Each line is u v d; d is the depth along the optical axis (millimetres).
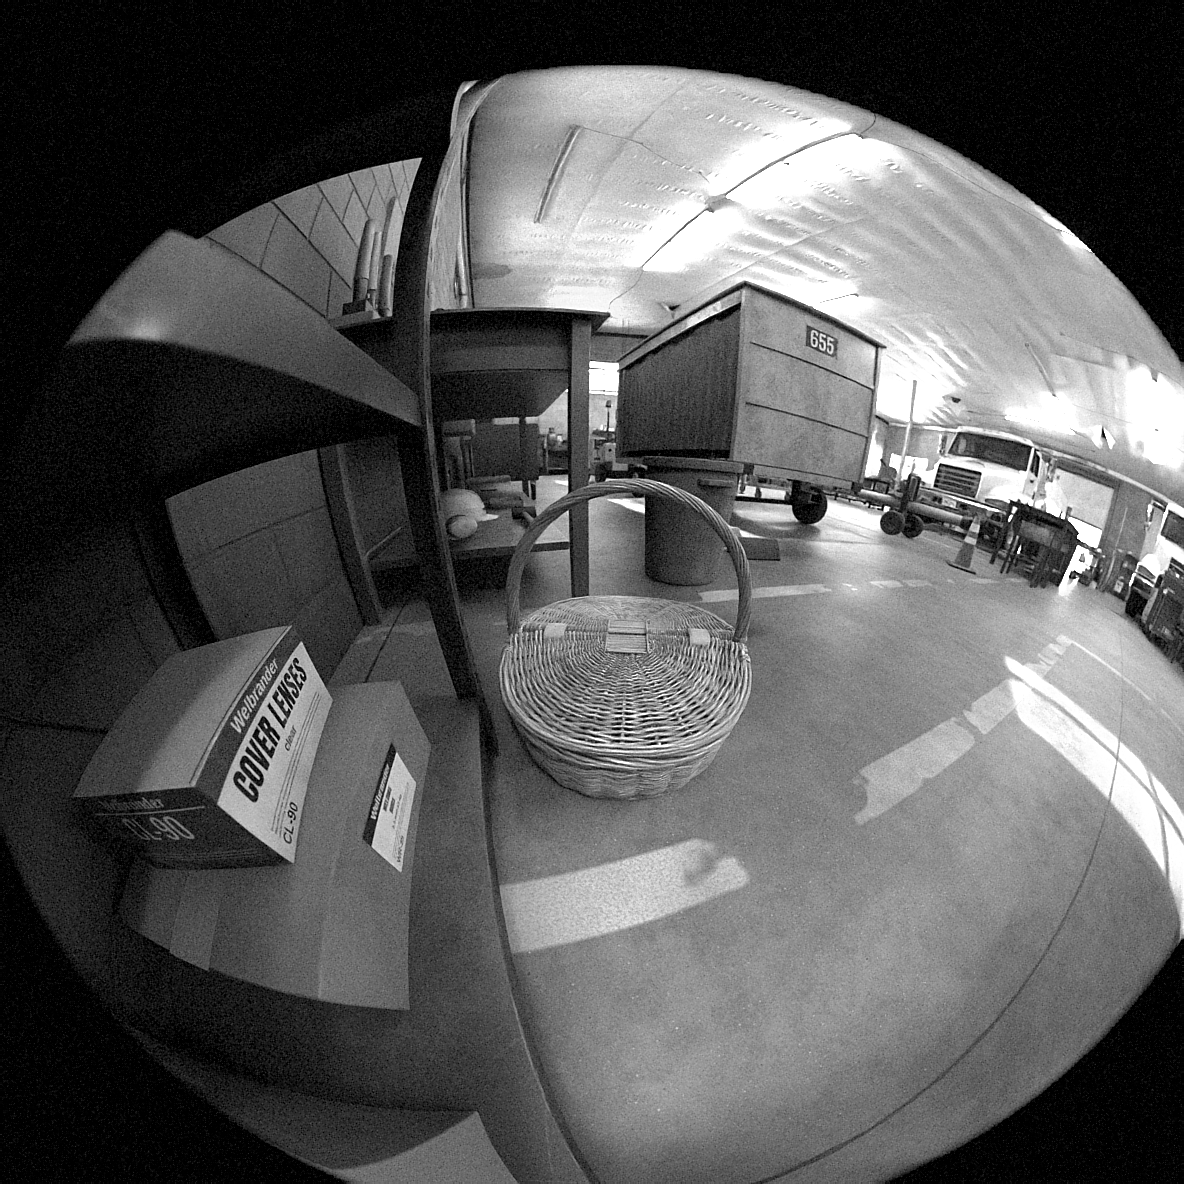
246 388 85
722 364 1830
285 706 207
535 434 3154
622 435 3750
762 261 3270
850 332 1571
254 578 431
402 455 291
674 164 1079
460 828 307
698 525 1090
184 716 129
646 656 481
